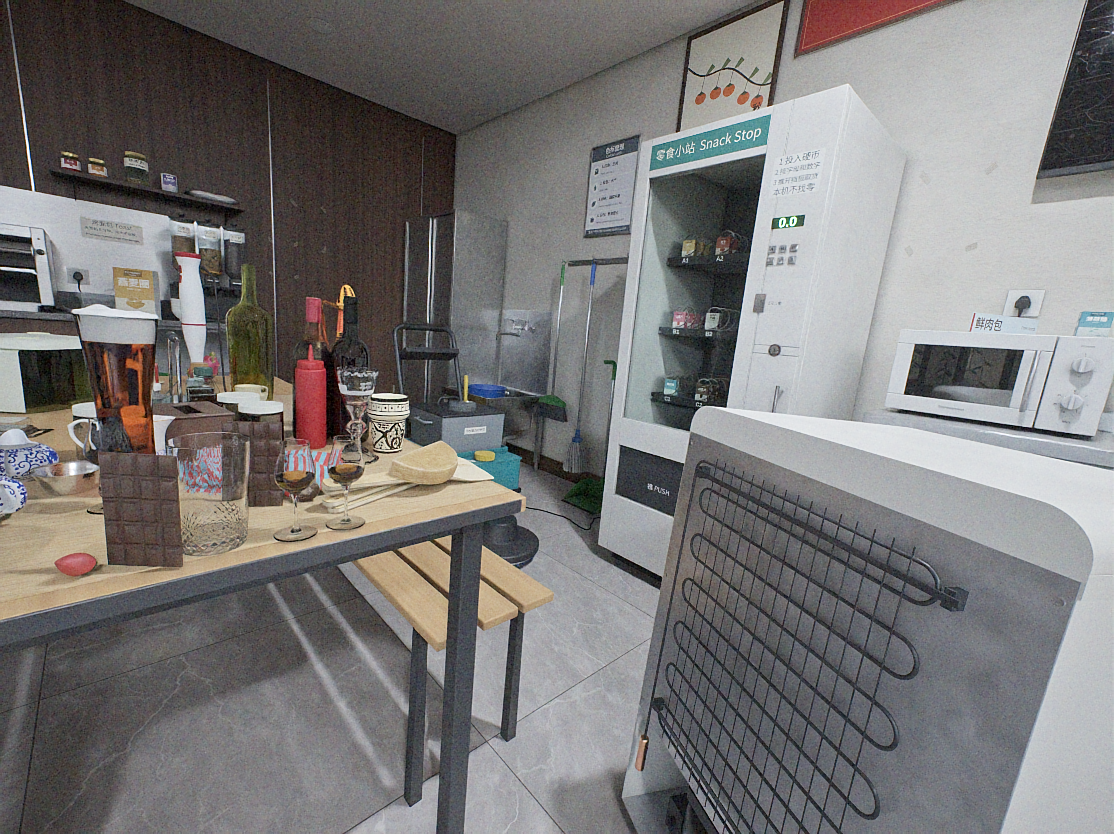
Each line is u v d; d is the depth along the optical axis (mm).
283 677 1372
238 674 1371
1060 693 423
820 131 1451
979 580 465
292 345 3563
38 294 2467
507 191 3652
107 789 1039
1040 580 424
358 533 621
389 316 4010
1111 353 1255
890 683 534
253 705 1271
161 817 991
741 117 1619
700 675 802
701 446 877
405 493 769
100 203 2780
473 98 3427
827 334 1667
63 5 2571
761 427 742
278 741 1173
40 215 2636
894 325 1932
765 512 720
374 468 881
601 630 1700
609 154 2908
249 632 1547
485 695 1362
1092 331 1328
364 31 2748
